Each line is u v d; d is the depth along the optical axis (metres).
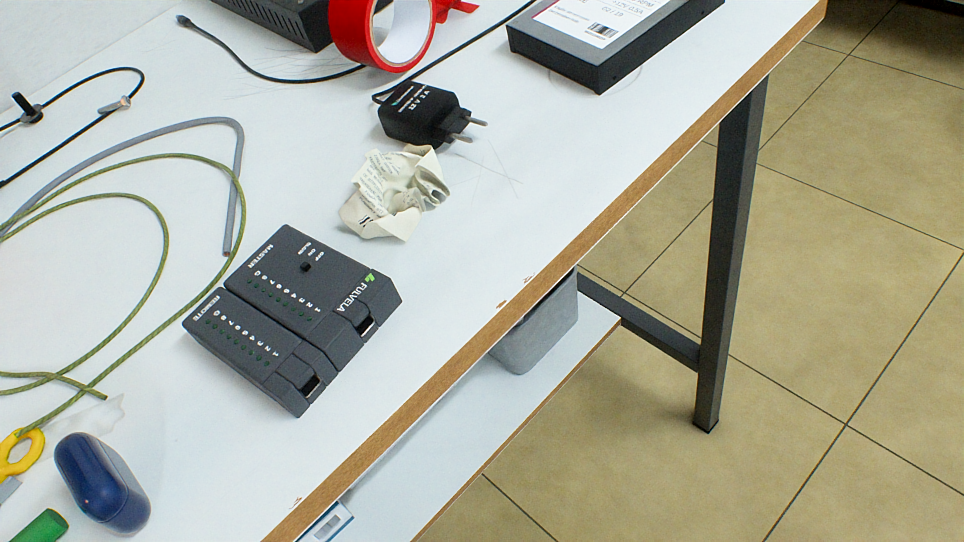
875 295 1.207
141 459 0.378
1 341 0.463
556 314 0.989
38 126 0.643
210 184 0.525
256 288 0.408
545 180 0.451
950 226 1.263
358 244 0.450
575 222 0.422
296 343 0.375
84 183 0.564
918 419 1.055
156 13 0.742
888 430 1.054
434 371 0.375
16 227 0.545
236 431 0.377
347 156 0.511
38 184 0.579
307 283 0.402
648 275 1.338
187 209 0.512
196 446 0.376
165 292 0.459
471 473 0.945
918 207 1.305
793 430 1.087
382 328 0.401
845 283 1.235
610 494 1.085
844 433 1.066
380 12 0.640
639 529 1.041
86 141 0.606
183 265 0.473
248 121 0.570
